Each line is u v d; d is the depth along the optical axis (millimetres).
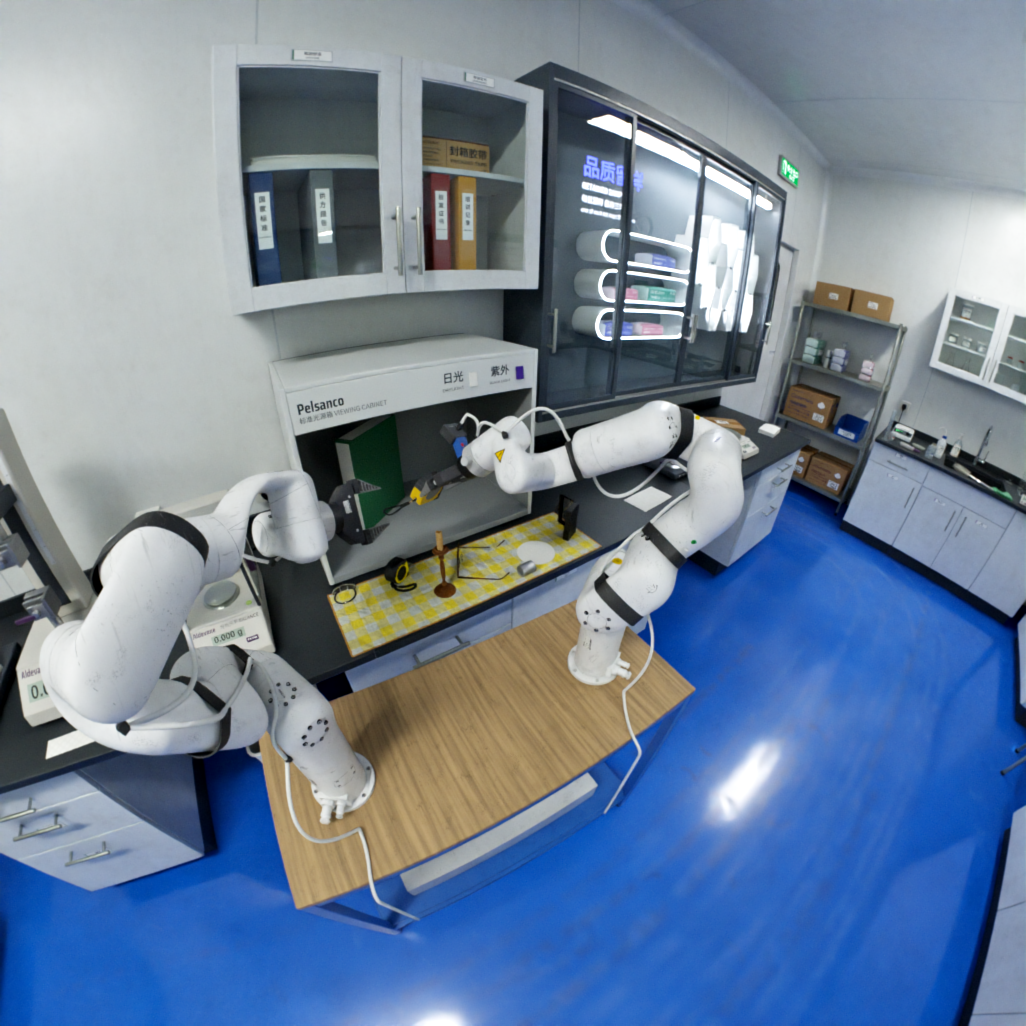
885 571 2351
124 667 238
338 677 1726
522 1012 684
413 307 1251
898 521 2354
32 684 548
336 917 536
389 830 578
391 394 908
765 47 1062
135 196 635
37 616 561
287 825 557
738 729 1497
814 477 3145
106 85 438
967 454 2150
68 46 329
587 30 978
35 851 501
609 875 1049
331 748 526
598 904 968
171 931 701
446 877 917
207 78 572
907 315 2266
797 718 1502
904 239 2045
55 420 739
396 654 982
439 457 1540
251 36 562
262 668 481
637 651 941
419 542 1184
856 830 1022
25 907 545
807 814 1128
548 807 1070
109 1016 412
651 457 610
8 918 488
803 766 1303
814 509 3095
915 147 1391
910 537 2292
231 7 486
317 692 516
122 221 645
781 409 3489
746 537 2254
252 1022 548
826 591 2213
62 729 554
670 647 1916
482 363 1007
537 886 1028
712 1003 649
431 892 904
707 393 2529
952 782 1049
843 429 2786
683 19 1018
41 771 460
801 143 1947
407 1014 660
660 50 1149
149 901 757
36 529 597
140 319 793
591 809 1140
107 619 236
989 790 950
